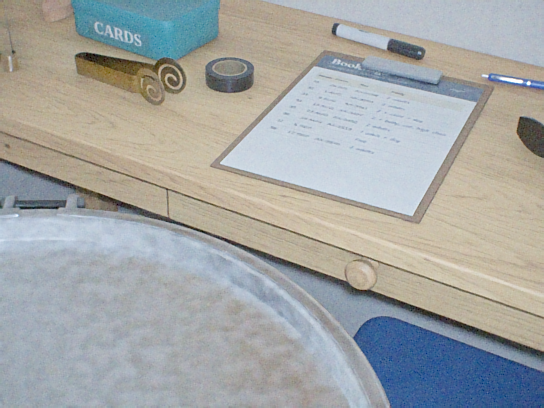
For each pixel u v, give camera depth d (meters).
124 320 0.777
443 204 0.874
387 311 1.501
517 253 0.812
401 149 0.950
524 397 1.257
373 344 1.336
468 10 1.162
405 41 1.194
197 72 1.096
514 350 1.412
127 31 1.116
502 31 1.154
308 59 1.137
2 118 0.994
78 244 0.865
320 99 1.038
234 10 1.263
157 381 0.718
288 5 1.291
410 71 1.088
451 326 1.450
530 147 0.962
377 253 0.830
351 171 0.910
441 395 1.255
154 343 0.754
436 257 0.803
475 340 1.440
